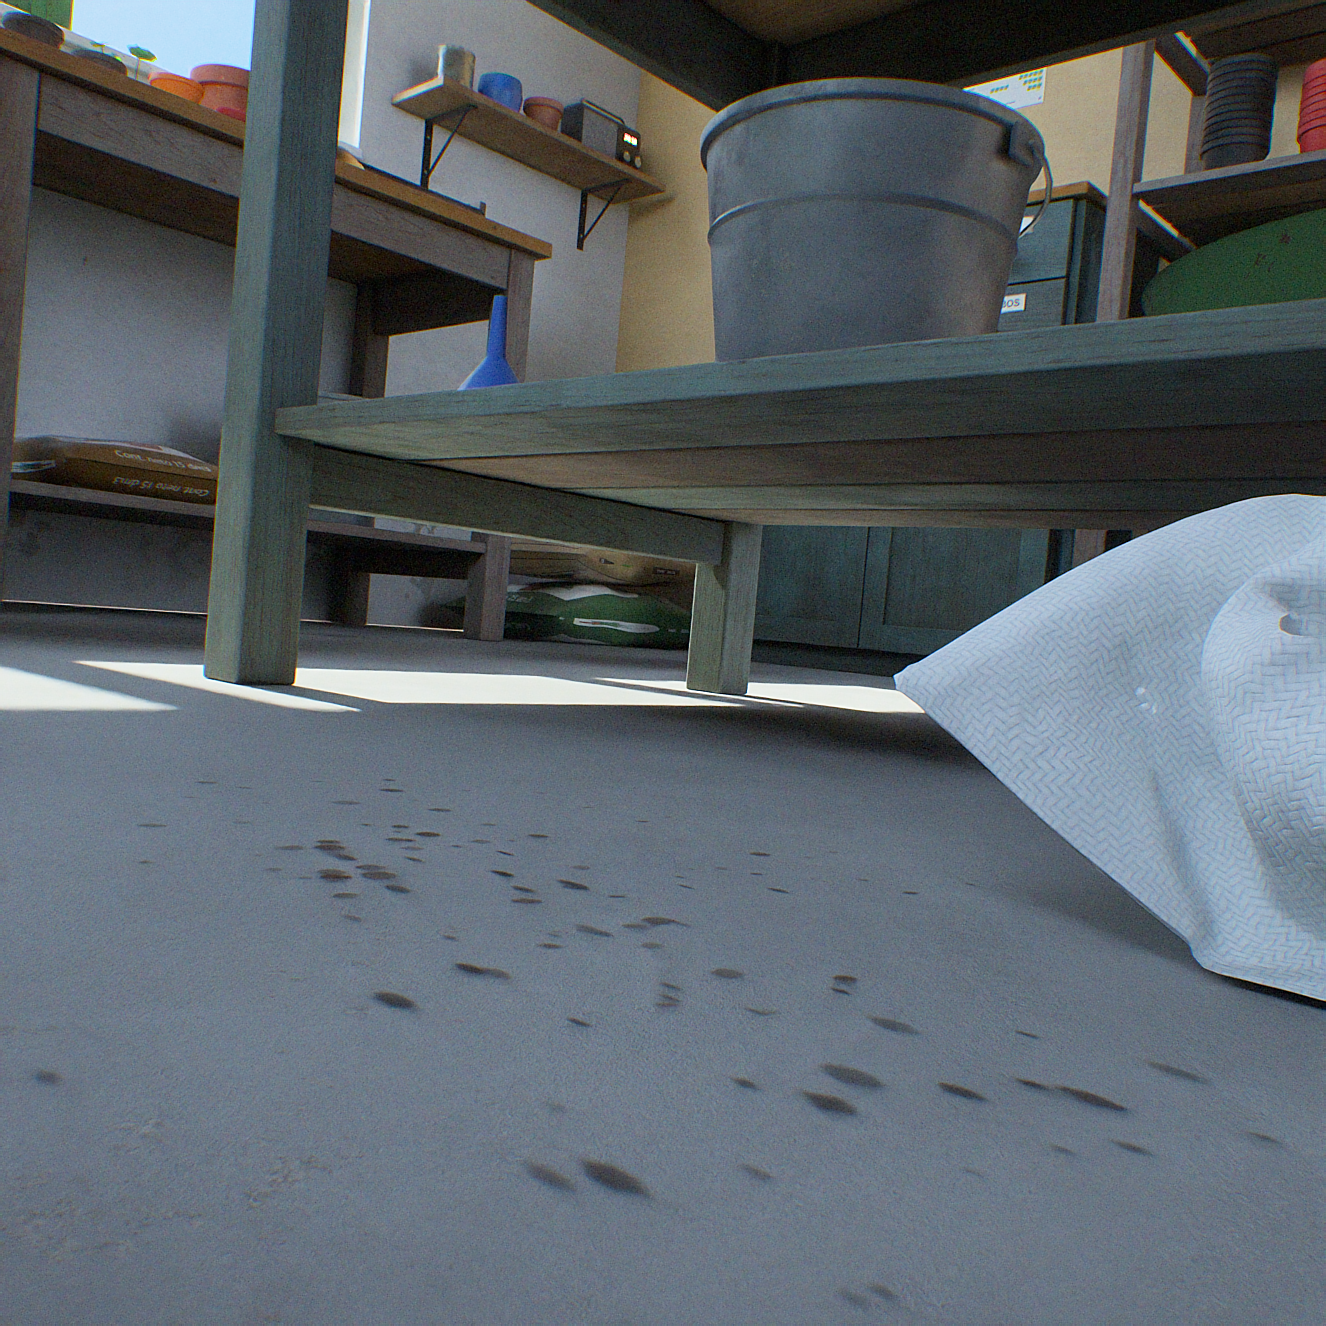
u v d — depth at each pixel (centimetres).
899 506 107.6
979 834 52.0
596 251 357.2
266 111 93.8
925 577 246.7
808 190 90.4
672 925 31.9
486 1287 14.3
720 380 63.3
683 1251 15.5
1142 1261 16.3
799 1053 23.1
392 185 229.3
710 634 139.5
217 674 95.8
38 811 39.3
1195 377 49.7
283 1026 22.1
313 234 95.6
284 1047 21.1
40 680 83.4
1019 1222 17.1
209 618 97.0
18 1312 13.0
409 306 282.4
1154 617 37.0
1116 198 221.4
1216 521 38.8
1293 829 29.2
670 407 67.6
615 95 357.4
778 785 62.3
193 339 269.4
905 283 90.2
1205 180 210.8
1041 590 37.9
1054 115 273.0
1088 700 35.6
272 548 95.3
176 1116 18.1
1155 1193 18.4
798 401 62.5
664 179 355.8
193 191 236.6
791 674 221.0
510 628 299.3
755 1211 16.7
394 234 234.0
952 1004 27.1
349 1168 16.9
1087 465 75.1
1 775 45.3
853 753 82.7
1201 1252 16.7
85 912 28.3
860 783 66.2
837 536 261.9
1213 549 37.7
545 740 73.8
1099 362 49.4
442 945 28.2
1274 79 220.3
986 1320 14.5
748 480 98.2
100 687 82.2
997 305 96.7
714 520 139.3
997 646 35.6
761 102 91.3
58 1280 13.7
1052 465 76.3
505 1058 21.5
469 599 260.6
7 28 191.6
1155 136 257.2
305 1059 20.7
